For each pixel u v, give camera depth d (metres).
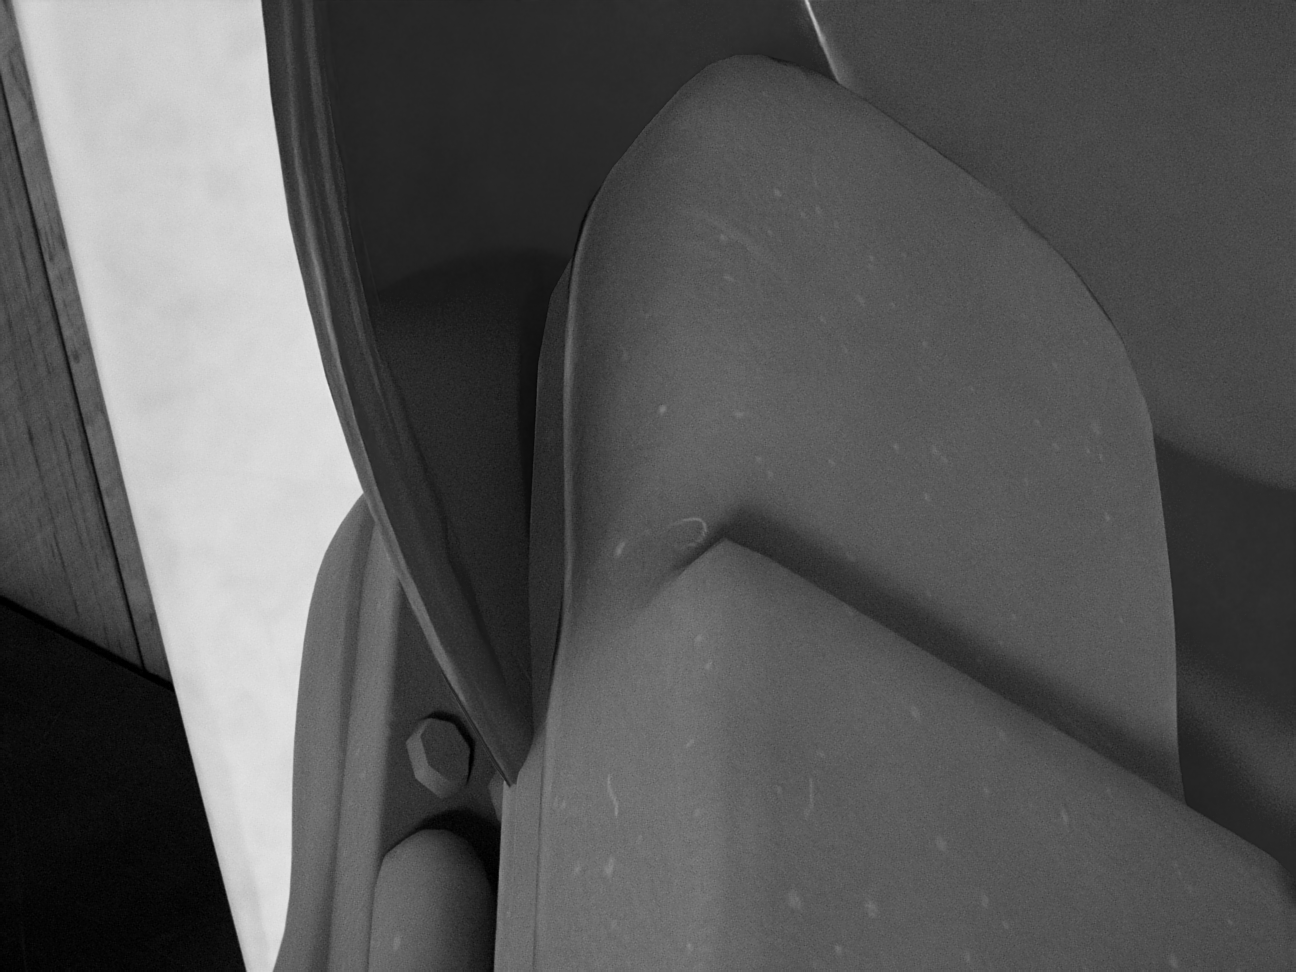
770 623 0.086
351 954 0.103
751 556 0.087
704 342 0.097
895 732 0.087
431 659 0.112
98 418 1.098
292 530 0.170
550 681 0.094
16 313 1.066
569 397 0.101
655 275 0.100
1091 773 0.093
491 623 0.094
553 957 0.086
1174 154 0.141
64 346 1.082
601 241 0.104
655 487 0.094
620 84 0.120
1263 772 0.134
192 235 0.158
